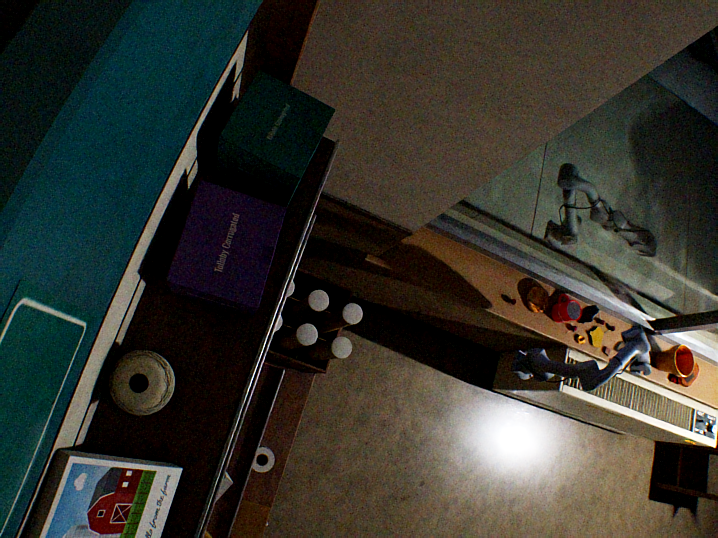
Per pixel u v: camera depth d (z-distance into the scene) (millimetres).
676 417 2080
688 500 2753
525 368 1695
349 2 667
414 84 796
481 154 922
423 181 1092
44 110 156
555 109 736
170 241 651
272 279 685
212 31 298
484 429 2409
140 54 200
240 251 589
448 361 2429
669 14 513
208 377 628
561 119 753
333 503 2094
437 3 622
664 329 1907
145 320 618
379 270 1793
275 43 613
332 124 990
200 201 587
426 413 2330
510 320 1779
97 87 172
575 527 2452
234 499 1204
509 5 586
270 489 1632
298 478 2073
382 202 1259
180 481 586
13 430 209
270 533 1978
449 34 668
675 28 526
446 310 2009
